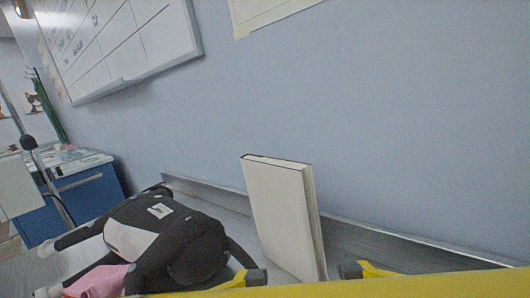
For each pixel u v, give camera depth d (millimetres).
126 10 718
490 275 62
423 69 295
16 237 2663
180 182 829
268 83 468
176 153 865
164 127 858
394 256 366
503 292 53
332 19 347
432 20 274
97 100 1320
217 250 386
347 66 355
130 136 1150
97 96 1054
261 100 495
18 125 842
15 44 3644
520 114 253
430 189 337
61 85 1840
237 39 479
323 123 416
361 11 319
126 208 510
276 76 449
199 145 733
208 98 618
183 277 376
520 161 265
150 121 924
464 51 265
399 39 301
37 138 3874
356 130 380
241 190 611
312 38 377
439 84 290
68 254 596
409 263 354
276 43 424
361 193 413
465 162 299
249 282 103
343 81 367
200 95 637
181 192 852
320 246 354
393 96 328
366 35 325
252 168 384
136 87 902
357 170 403
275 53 433
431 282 62
